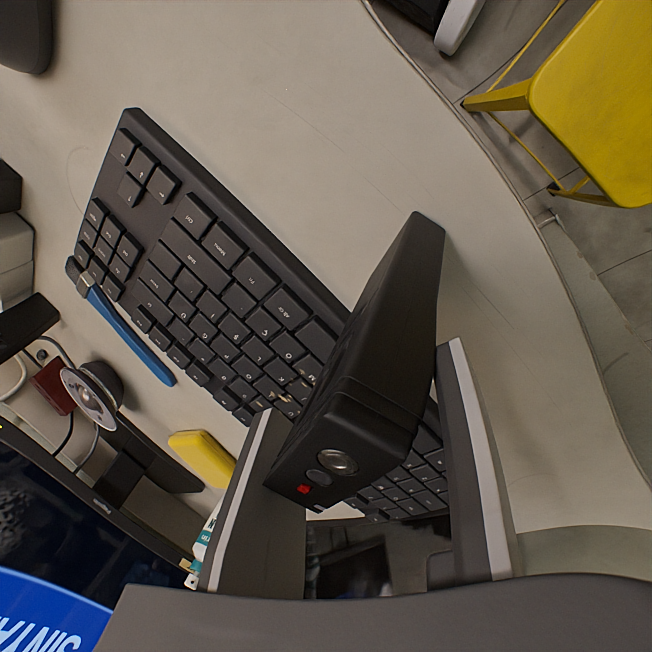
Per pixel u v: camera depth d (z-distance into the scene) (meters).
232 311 0.202
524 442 0.211
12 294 0.298
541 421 0.195
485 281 0.158
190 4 0.119
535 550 0.280
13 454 0.352
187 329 0.219
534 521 0.266
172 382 0.300
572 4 0.569
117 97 0.155
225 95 0.141
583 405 0.176
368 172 0.147
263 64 0.126
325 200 0.162
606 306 0.438
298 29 0.113
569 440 0.195
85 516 0.373
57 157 0.196
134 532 0.404
